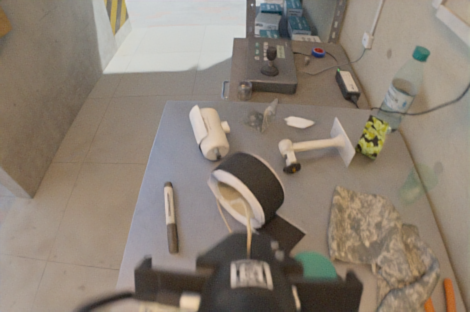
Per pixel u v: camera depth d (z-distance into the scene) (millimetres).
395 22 637
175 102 691
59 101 1680
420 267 388
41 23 1408
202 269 174
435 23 478
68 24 1672
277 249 214
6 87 1211
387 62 697
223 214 496
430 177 511
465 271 388
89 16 1919
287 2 1645
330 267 251
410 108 592
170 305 149
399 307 356
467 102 405
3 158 1224
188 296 152
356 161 563
